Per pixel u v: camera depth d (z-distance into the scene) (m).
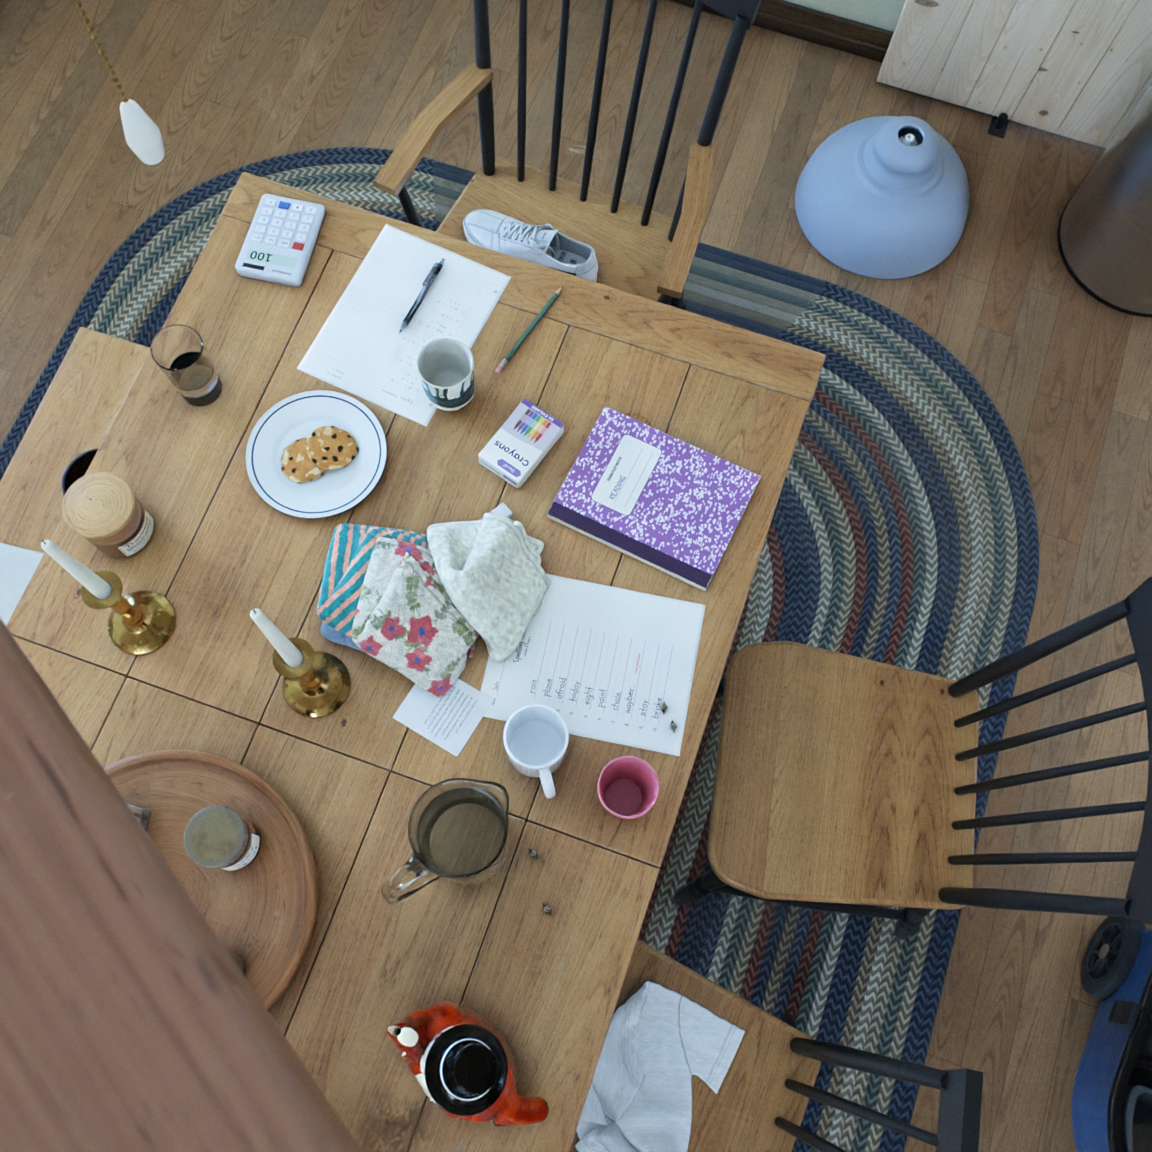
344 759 1.509
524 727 1.516
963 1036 2.131
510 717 1.432
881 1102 2.089
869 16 2.709
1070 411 2.525
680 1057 1.681
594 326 1.710
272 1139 0.102
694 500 1.616
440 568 1.508
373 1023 1.411
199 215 2.639
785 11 2.762
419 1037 1.275
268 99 2.746
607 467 1.629
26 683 0.115
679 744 1.522
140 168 2.681
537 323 1.711
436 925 1.448
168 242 2.616
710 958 2.161
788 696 1.850
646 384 1.682
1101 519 2.448
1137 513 2.454
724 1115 1.660
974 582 2.395
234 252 1.740
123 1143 0.104
